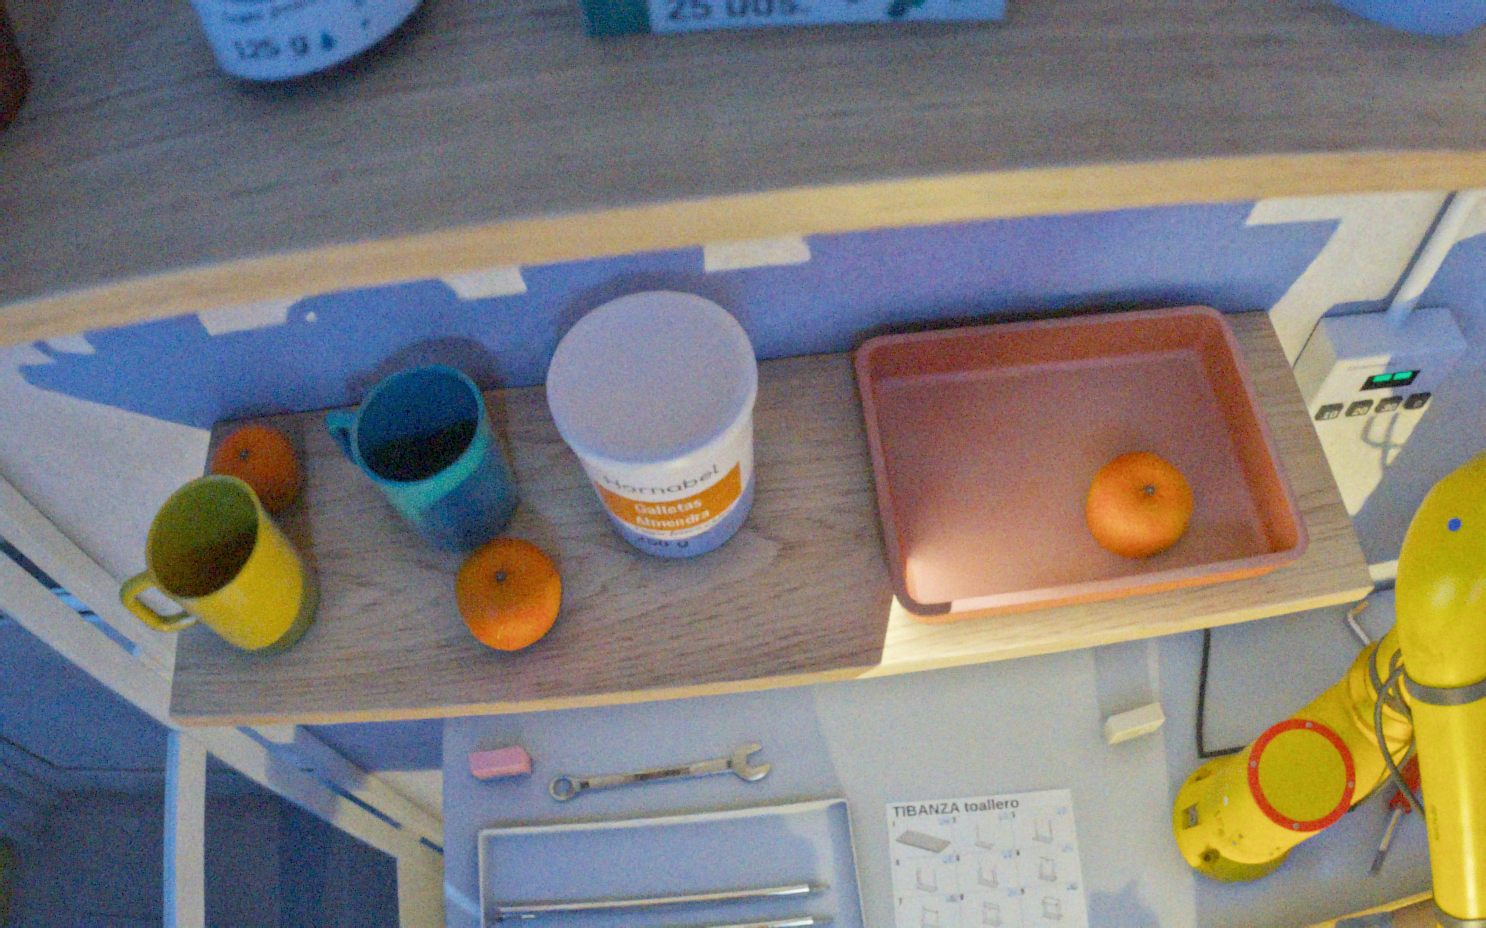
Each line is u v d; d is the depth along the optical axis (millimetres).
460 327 652
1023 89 309
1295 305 751
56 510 758
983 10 323
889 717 1231
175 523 561
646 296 584
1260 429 647
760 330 697
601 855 1132
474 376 695
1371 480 1028
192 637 602
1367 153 300
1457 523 679
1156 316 693
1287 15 335
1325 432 924
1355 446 957
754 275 651
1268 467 639
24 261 276
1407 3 325
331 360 658
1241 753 1035
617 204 283
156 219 283
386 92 310
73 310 275
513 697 591
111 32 341
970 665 1266
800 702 1240
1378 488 1047
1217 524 650
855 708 1236
